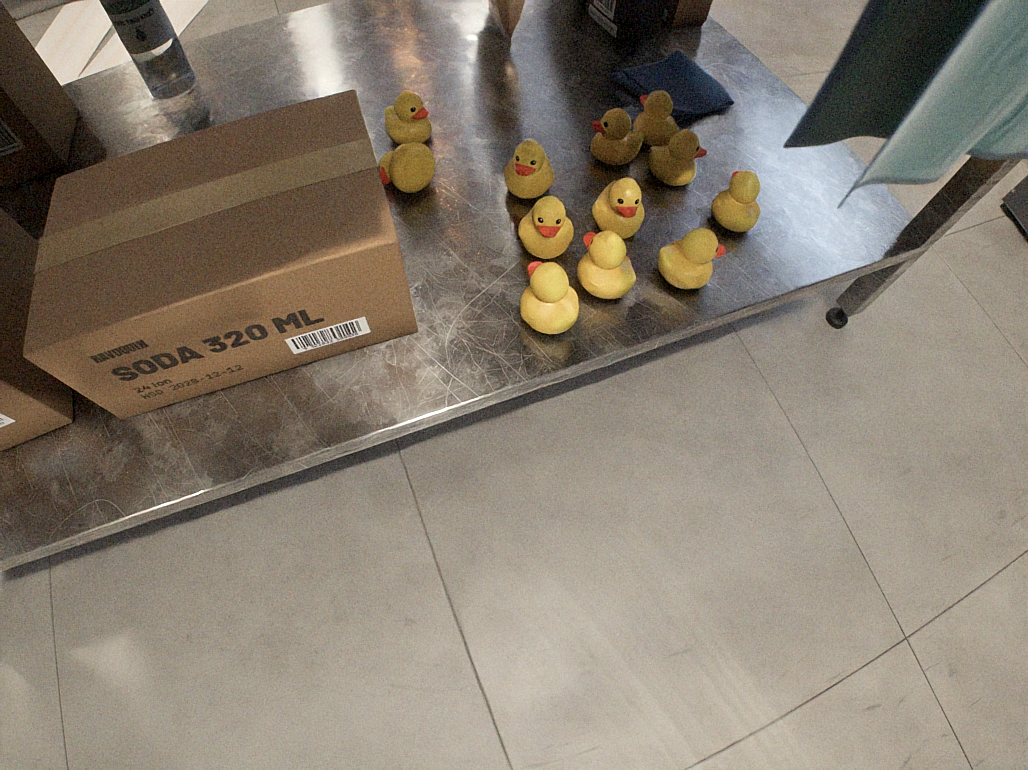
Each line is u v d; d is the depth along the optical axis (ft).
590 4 2.782
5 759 1.833
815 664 2.060
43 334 1.293
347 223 1.441
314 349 1.752
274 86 2.563
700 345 2.764
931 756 1.860
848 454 2.490
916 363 2.727
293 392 1.774
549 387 2.654
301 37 2.788
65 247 1.432
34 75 2.155
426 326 1.886
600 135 2.183
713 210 2.068
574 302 1.800
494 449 2.514
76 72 4.059
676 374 2.688
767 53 4.105
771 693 2.017
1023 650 2.029
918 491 2.395
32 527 1.546
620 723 1.987
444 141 2.324
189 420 1.727
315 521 2.358
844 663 2.055
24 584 2.176
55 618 2.115
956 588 2.175
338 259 1.405
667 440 2.532
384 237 1.416
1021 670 1.990
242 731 1.951
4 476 1.623
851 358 2.737
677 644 2.123
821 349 2.760
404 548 2.311
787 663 2.068
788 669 2.057
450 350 1.844
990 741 1.867
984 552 2.245
